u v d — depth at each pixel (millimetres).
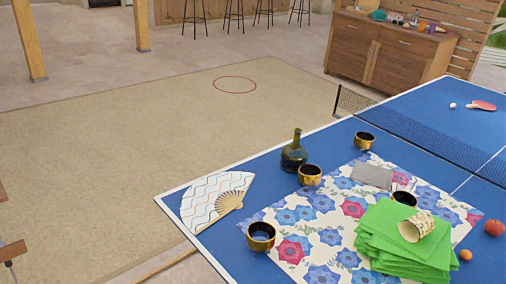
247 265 1230
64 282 1955
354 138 1924
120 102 3786
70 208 2427
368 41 4327
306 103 4150
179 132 3374
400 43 4037
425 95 2664
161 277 2033
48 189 2567
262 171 1695
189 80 4431
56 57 4707
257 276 1196
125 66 4642
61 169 2768
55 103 3650
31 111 3475
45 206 2423
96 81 4181
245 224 1390
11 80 4016
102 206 2468
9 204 2411
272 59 5355
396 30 4015
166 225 2369
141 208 2483
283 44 6050
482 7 3776
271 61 5276
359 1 4643
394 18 4363
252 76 4716
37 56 3916
